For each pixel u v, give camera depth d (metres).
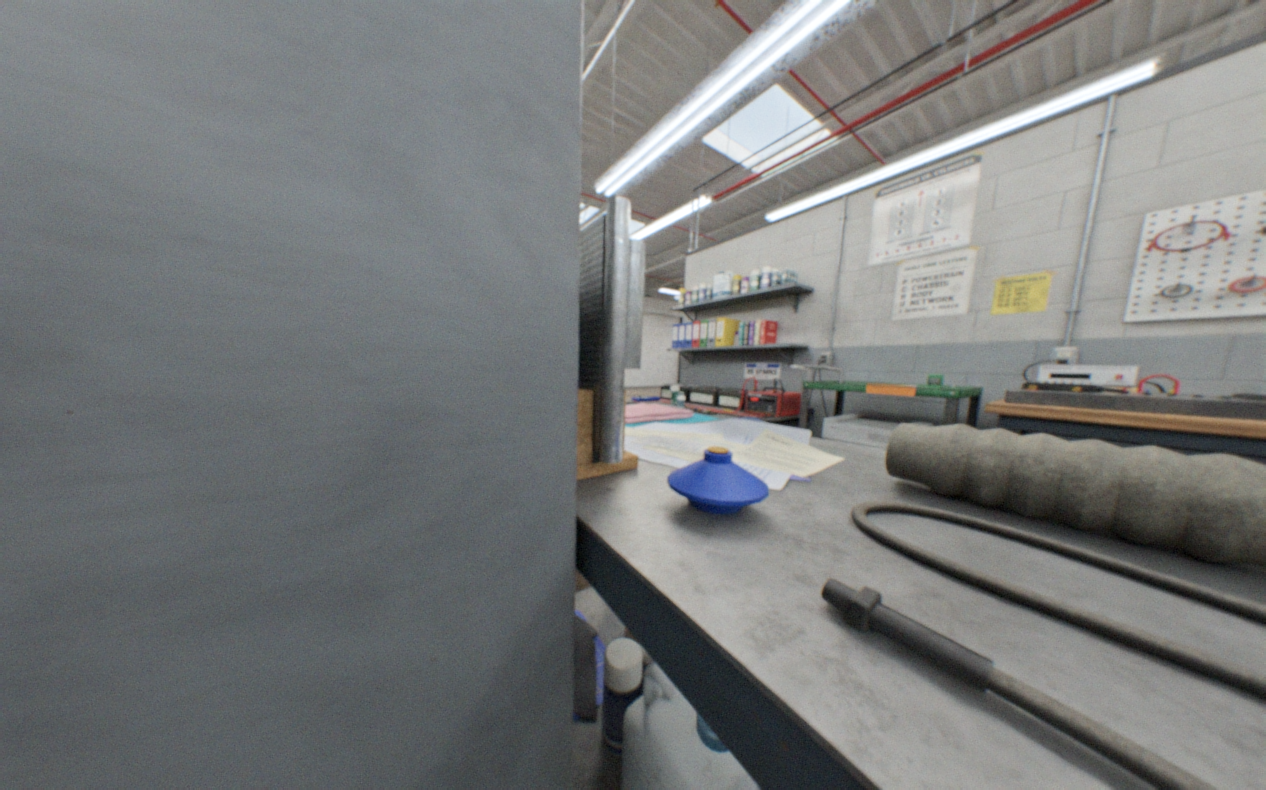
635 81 3.673
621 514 0.253
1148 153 1.189
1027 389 1.057
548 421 0.204
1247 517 0.180
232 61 0.119
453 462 0.176
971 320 1.576
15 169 0.098
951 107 3.952
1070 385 1.020
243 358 0.128
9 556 0.105
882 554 0.205
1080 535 0.234
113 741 0.121
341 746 0.162
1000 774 0.094
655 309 11.916
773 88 3.994
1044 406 0.986
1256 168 1.041
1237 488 0.185
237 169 0.122
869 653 0.133
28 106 0.098
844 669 0.126
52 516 0.108
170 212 0.115
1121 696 0.118
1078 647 0.138
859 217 1.941
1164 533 0.203
